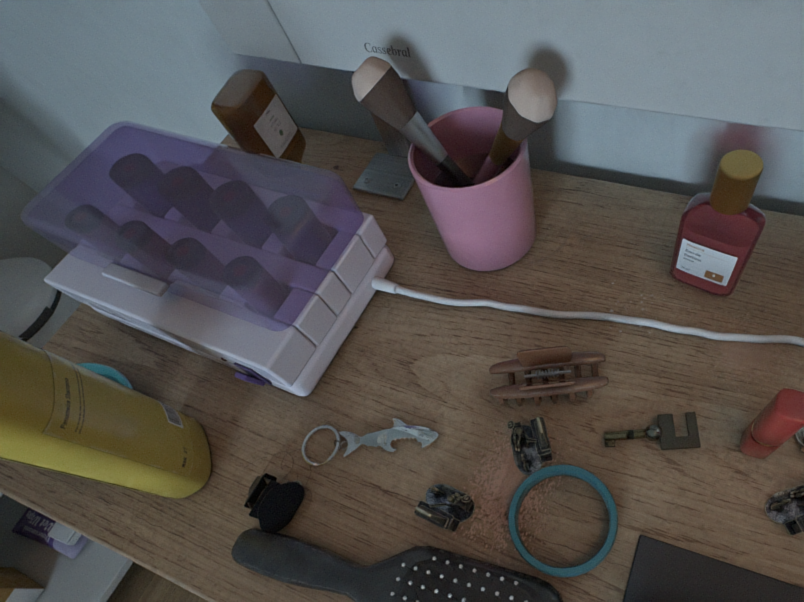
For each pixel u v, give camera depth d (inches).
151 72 23.21
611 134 16.73
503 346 15.14
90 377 11.73
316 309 13.97
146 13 19.96
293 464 14.34
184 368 16.39
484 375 14.79
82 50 23.75
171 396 15.96
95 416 11.20
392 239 17.67
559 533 12.54
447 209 13.80
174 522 14.04
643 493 12.70
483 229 14.42
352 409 14.88
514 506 12.38
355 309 15.59
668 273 15.51
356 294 15.47
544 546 12.45
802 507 12.01
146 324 14.65
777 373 13.62
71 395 10.85
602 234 16.52
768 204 16.88
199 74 22.01
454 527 12.83
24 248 45.53
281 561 12.40
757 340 13.93
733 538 11.96
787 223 15.74
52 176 40.23
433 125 14.38
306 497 13.85
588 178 17.74
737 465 12.69
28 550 40.51
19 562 40.15
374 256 15.66
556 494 12.98
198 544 13.66
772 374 13.63
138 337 17.24
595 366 14.02
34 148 36.51
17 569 39.91
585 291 15.62
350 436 14.36
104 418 11.42
